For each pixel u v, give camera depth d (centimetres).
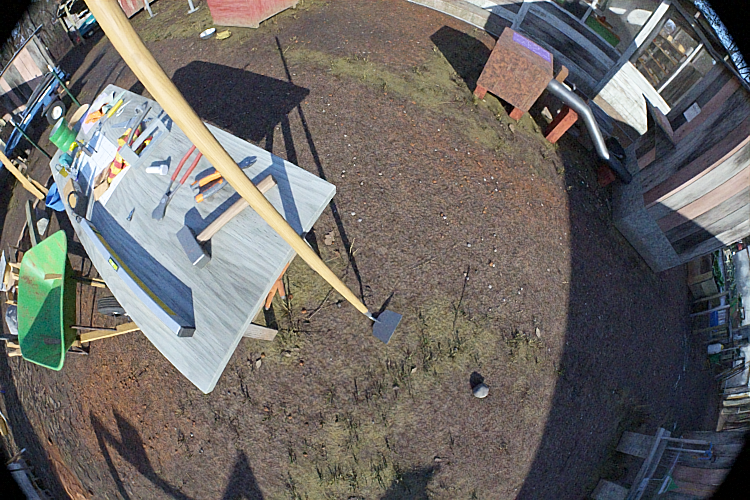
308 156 150.3
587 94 221.2
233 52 181.1
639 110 174.8
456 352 125.5
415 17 222.1
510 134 173.1
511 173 161.4
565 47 188.1
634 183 141.5
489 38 226.6
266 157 61.3
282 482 97.0
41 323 60.2
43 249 59.2
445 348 125.7
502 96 166.8
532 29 195.9
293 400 112.1
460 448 110.1
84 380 90.7
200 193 54.1
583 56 180.8
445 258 139.0
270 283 53.8
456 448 110.1
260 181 56.3
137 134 57.4
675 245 116.3
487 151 164.3
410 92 174.3
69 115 155.6
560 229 153.1
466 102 177.8
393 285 132.4
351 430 110.2
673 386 123.2
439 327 128.5
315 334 122.5
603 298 142.1
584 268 146.8
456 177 154.7
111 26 8.5
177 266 51.5
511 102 166.6
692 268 160.0
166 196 54.6
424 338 126.3
